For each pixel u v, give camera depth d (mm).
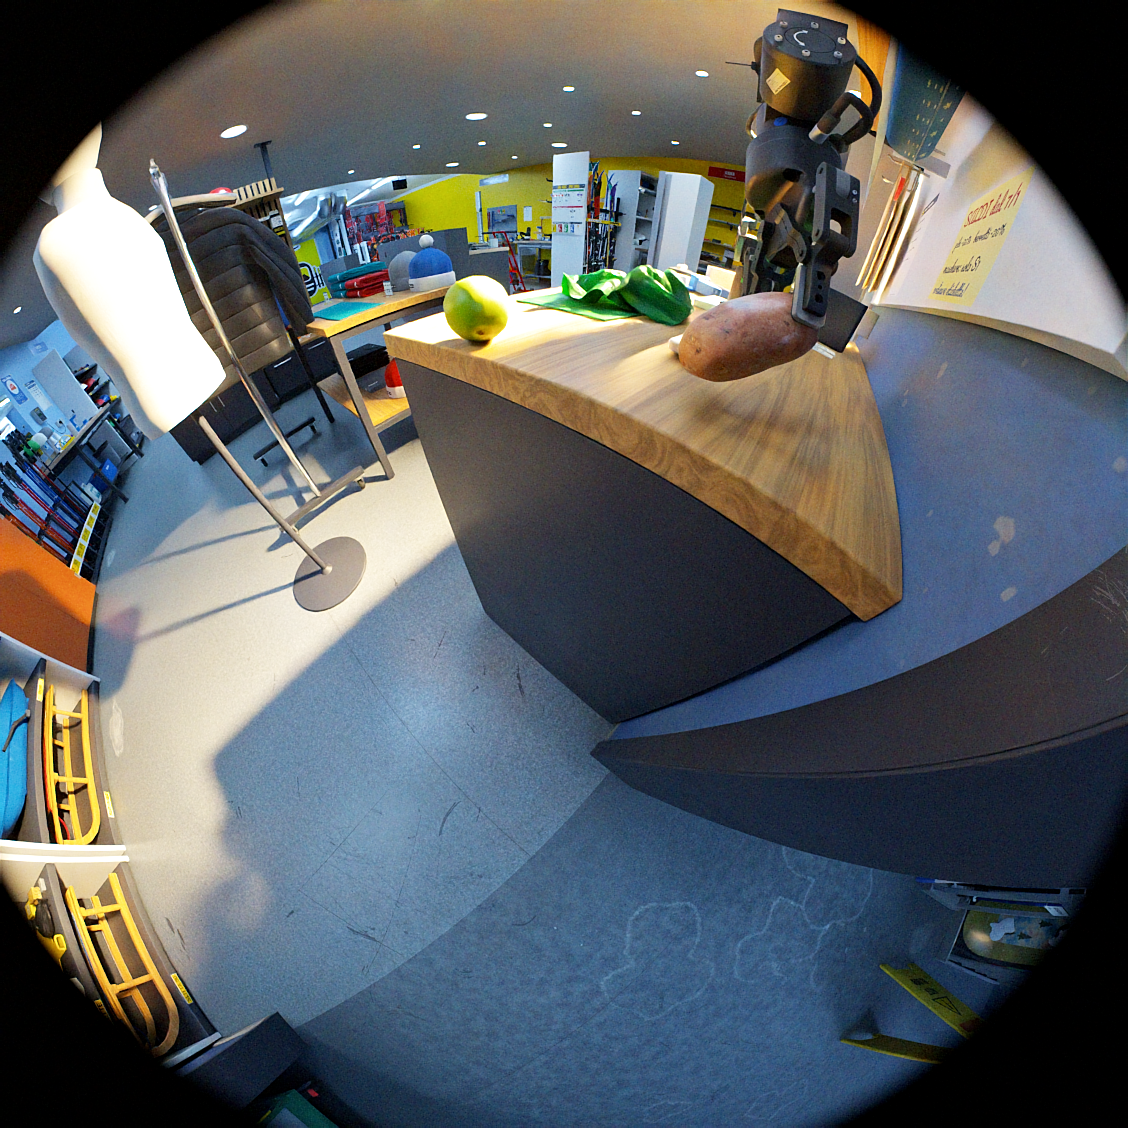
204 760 673
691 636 303
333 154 1201
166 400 327
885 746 75
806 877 547
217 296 527
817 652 188
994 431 68
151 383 283
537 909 577
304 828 634
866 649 133
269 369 1802
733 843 657
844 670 143
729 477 169
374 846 644
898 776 60
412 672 956
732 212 2190
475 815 728
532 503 358
